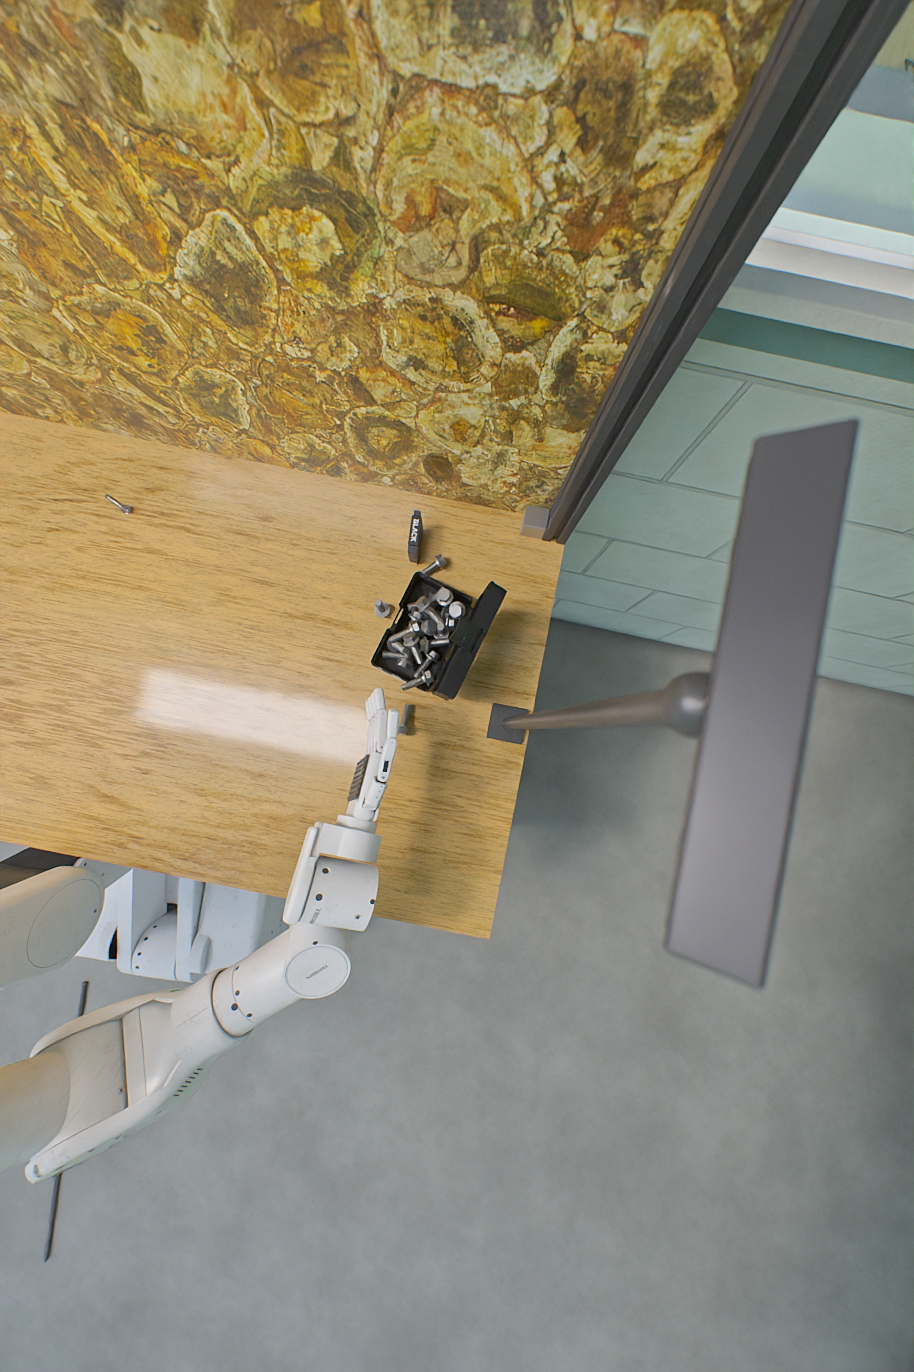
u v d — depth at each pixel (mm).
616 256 326
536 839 1449
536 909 1440
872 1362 1390
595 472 528
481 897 694
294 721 703
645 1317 1394
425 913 692
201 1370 1386
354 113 277
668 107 248
